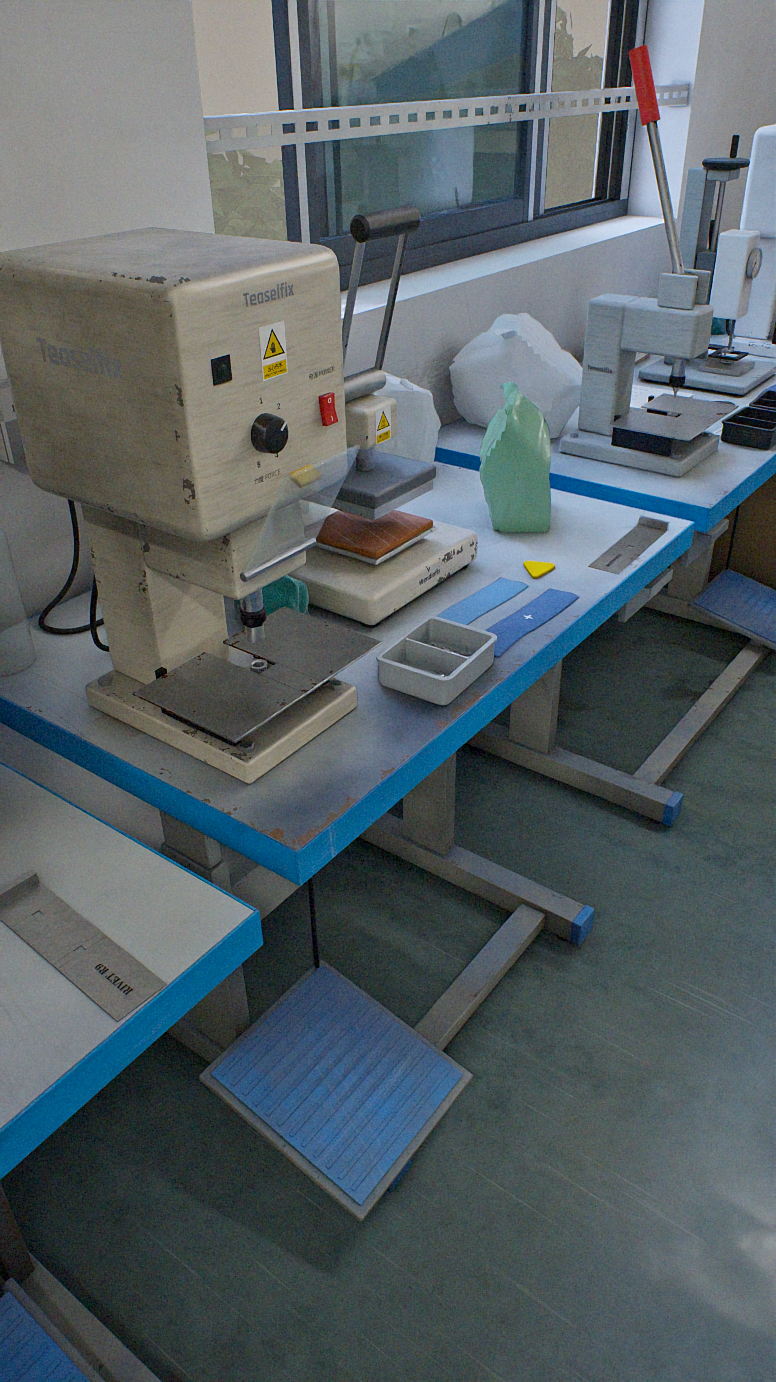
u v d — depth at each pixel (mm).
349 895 1891
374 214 1047
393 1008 1665
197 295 723
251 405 801
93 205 1173
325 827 901
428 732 1025
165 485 802
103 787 1487
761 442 1732
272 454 839
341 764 981
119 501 849
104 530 970
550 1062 1571
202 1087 1542
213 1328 1248
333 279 832
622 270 2337
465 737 1072
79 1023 721
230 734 896
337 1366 1210
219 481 798
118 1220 1367
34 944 784
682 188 2462
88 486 867
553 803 2115
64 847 883
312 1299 1276
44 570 1279
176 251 809
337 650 1021
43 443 879
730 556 2894
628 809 2094
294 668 992
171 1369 1210
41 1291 1228
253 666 995
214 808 926
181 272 728
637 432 1648
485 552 1396
